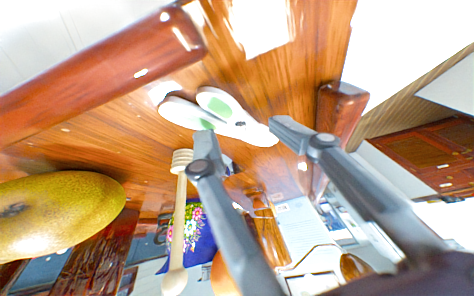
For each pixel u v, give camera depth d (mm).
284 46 71
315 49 75
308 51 75
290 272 1462
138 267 1488
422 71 233
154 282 1708
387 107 1241
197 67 72
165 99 80
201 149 66
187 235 223
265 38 66
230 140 133
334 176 53
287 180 294
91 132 96
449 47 202
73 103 50
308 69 84
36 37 122
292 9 59
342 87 83
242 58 72
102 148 112
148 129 103
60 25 119
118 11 118
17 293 942
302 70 84
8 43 123
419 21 165
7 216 82
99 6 114
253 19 59
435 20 168
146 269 1704
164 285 67
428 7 155
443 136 1468
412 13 157
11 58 131
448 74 979
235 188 173
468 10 164
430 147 1432
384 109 1259
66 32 123
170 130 108
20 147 96
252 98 95
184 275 71
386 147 1575
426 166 1344
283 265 205
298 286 1374
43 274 1059
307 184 363
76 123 88
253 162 186
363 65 203
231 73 78
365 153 1855
